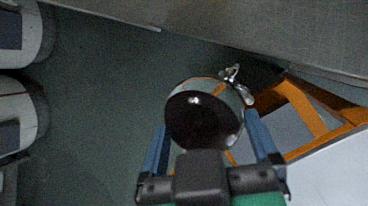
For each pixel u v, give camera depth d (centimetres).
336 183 23.6
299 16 23.6
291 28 24.1
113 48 135.8
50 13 143.1
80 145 162.9
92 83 147.1
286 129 80.9
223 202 9.4
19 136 137.8
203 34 27.6
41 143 177.9
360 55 22.5
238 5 25.5
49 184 185.6
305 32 23.8
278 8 24.2
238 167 12.2
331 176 23.6
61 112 162.5
